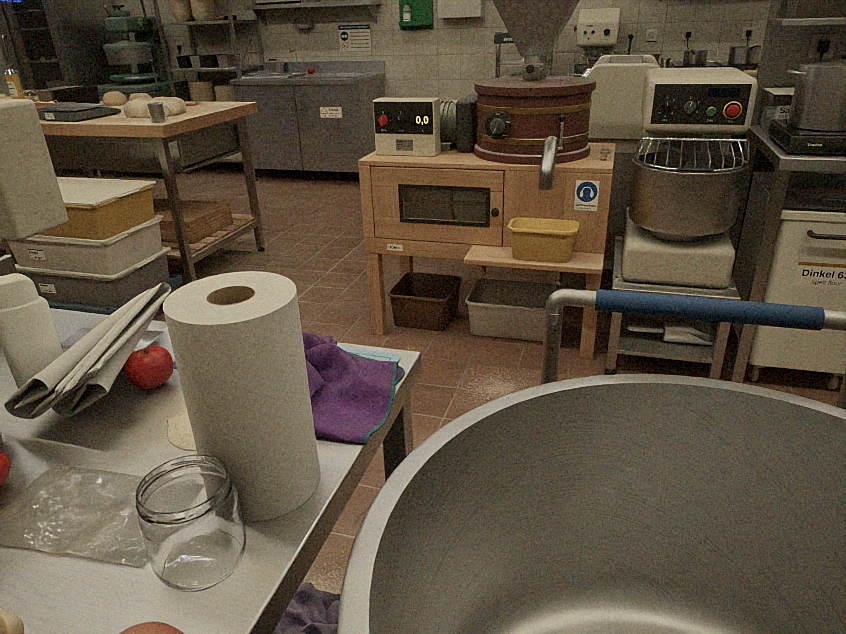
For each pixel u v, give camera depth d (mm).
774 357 2272
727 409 828
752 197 2470
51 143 3357
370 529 612
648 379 844
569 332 2816
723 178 2062
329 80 5032
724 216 2133
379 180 2520
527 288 2936
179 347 564
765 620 924
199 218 3424
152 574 583
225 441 595
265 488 625
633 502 931
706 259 2207
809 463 798
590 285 2458
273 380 582
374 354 945
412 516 699
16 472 724
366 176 2530
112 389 883
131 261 2853
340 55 5578
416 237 2583
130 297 2869
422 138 2496
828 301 2136
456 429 756
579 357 2610
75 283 2833
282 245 4035
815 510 815
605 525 952
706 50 4466
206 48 5917
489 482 831
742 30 4634
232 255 3894
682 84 2078
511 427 815
